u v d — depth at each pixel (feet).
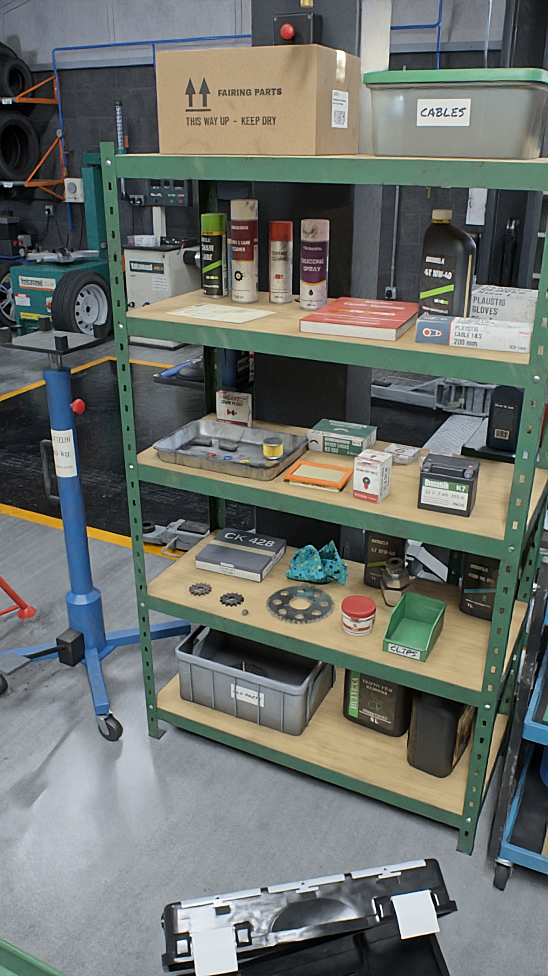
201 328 5.464
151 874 6.021
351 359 5.040
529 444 4.715
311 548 6.996
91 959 5.365
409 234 19.352
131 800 6.712
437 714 6.185
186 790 6.823
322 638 6.153
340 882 4.334
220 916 4.169
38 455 14.038
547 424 5.985
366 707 6.896
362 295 7.092
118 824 6.470
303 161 4.687
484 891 5.881
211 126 5.193
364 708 6.913
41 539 11.101
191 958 4.013
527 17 14.306
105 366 19.516
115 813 6.578
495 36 16.796
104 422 15.672
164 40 19.984
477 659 5.903
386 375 18.845
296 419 7.522
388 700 6.735
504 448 6.454
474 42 16.943
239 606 6.570
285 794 6.787
